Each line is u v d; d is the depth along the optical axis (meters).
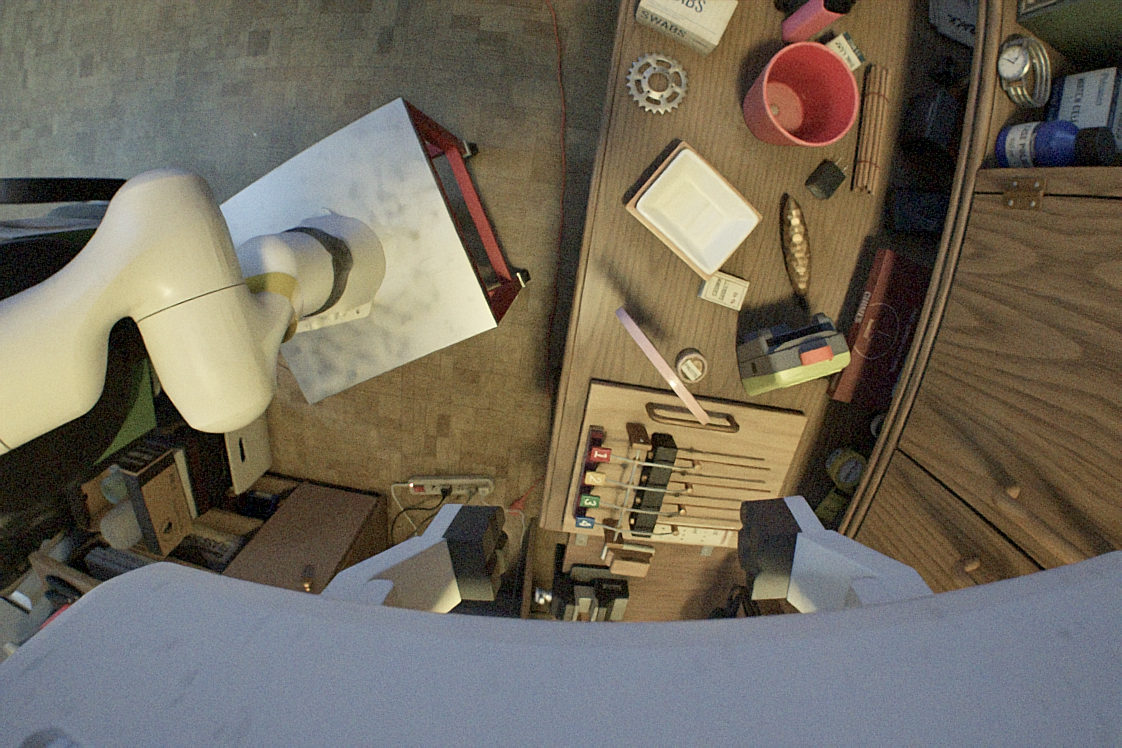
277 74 0.987
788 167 0.482
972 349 0.313
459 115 1.052
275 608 0.059
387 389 1.295
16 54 0.843
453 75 1.016
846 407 0.586
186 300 0.311
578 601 0.622
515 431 1.342
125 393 0.635
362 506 1.305
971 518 0.288
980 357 0.304
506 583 1.545
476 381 1.289
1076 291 0.217
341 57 0.985
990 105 0.288
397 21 0.960
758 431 0.573
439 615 0.060
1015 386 0.266
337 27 0.955
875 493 0.417
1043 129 0.247
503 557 0.107
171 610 0.056
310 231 0.518
